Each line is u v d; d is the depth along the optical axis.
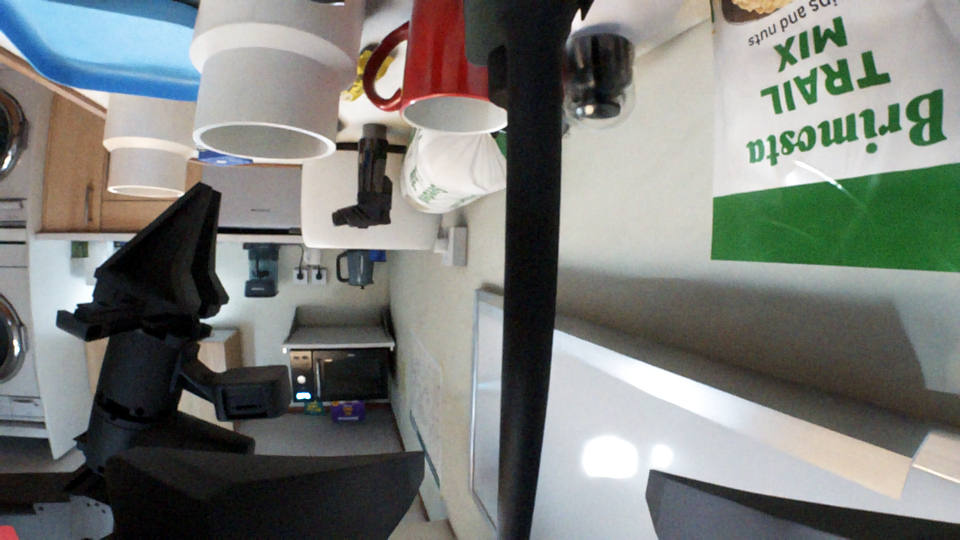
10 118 0.922
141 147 0.333
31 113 0.986
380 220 0.539
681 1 0.153
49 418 1.049
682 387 0.193
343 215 0.507
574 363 0.382
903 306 0.122
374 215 0.526
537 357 0.069
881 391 0.128
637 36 0.164
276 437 1.698
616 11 0.147
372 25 0.264
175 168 0.374
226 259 1.848
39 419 1.054
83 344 1.335
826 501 0.137
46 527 0.141
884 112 0.079
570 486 0.373
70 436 1.161
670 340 0.275
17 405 0.996
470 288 0.753
